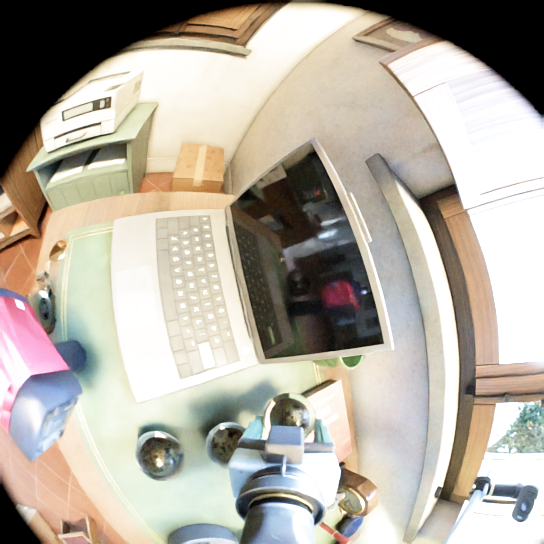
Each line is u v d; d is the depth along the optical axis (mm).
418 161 236
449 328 301
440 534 226
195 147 702
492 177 123
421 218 318
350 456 462
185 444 246
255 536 62
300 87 336
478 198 199
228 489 268
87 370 169
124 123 218
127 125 233
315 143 179
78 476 103
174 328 250
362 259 190
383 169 268
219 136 729
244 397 319
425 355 319
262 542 58
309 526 76
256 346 317
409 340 346
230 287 310
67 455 103
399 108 174
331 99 285
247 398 322
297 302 251
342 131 322
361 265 192
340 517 421
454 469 365
